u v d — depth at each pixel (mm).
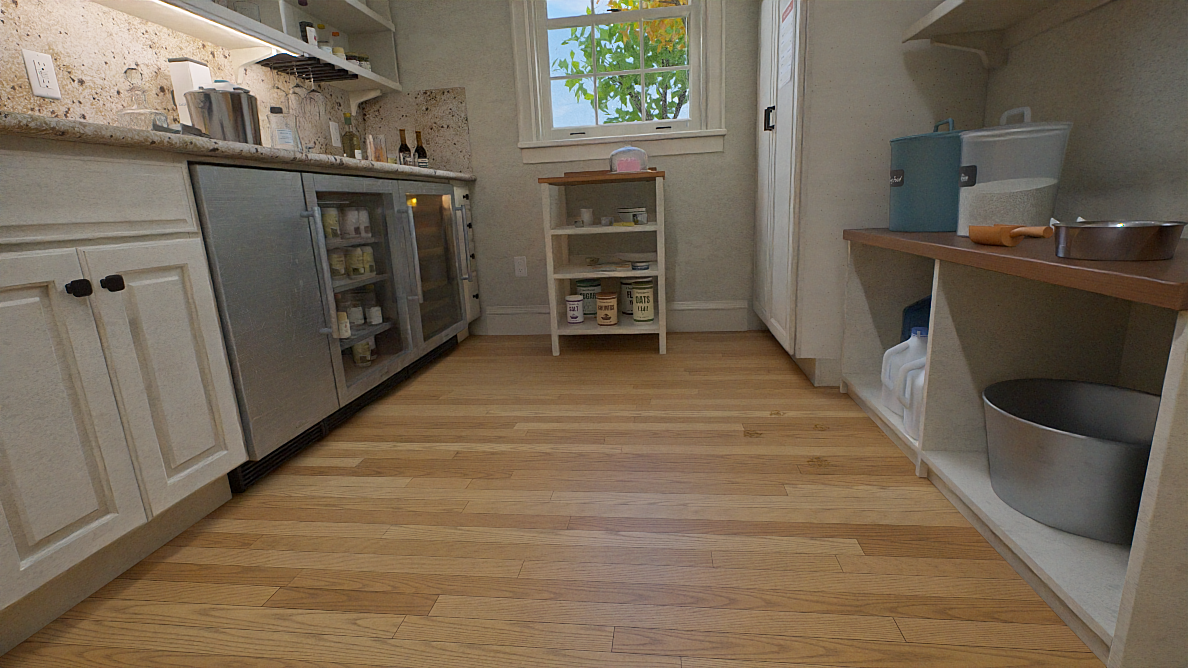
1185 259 837
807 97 1872
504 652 914
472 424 1897
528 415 1954
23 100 1422
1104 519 986
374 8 2867
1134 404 1160
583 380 2313
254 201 1445
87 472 1019
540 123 2954
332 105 2750
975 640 891
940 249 1230
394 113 3001
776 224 2305
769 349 2640
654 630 945
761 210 2657
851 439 1637
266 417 1473
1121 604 776
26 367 925
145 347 1140
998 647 875
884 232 1671
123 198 1096
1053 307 1268
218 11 1744
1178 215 1138
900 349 1592
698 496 1365
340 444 1785
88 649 966
